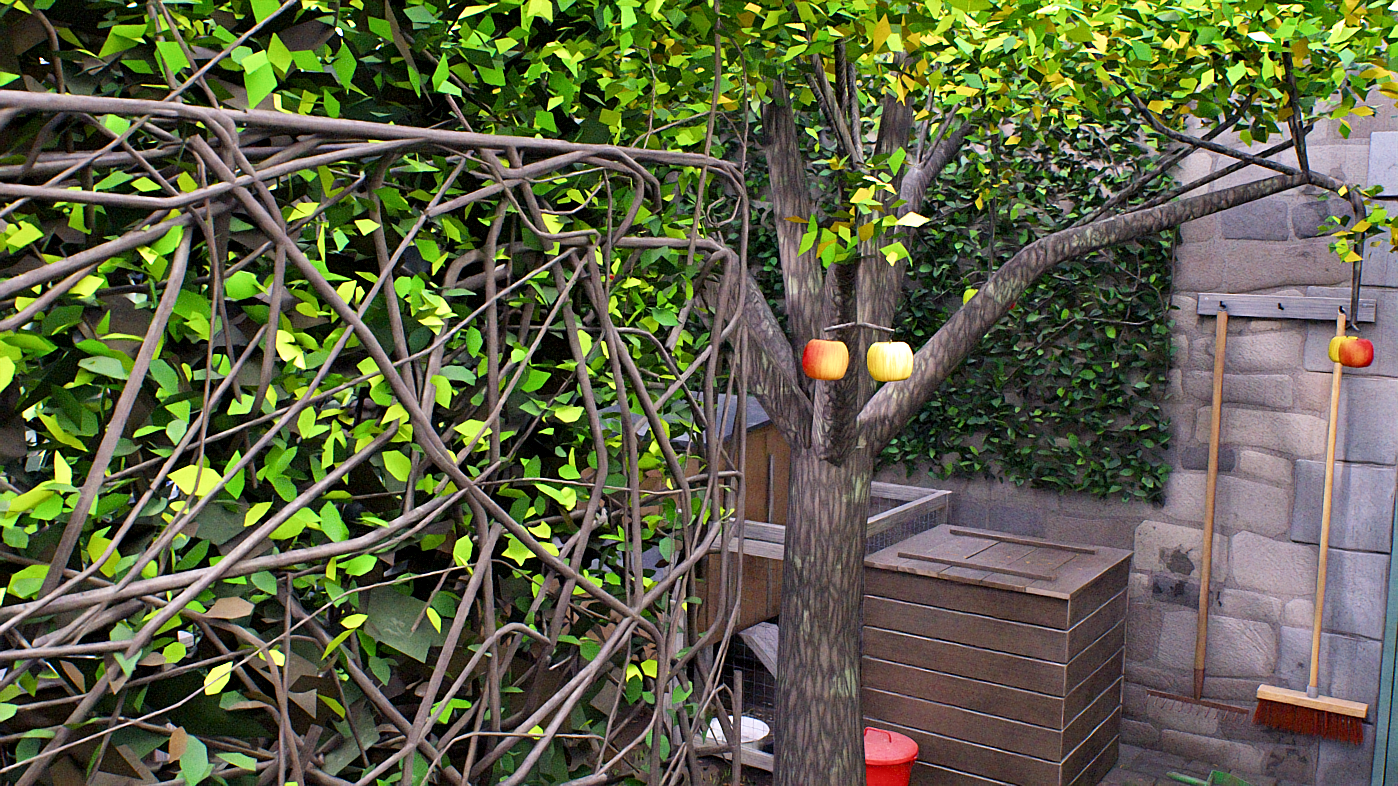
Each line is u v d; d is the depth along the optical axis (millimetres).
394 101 1699
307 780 1573
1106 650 4238
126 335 1239
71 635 1281
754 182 5254
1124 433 4550
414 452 1599
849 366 2904
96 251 1167
